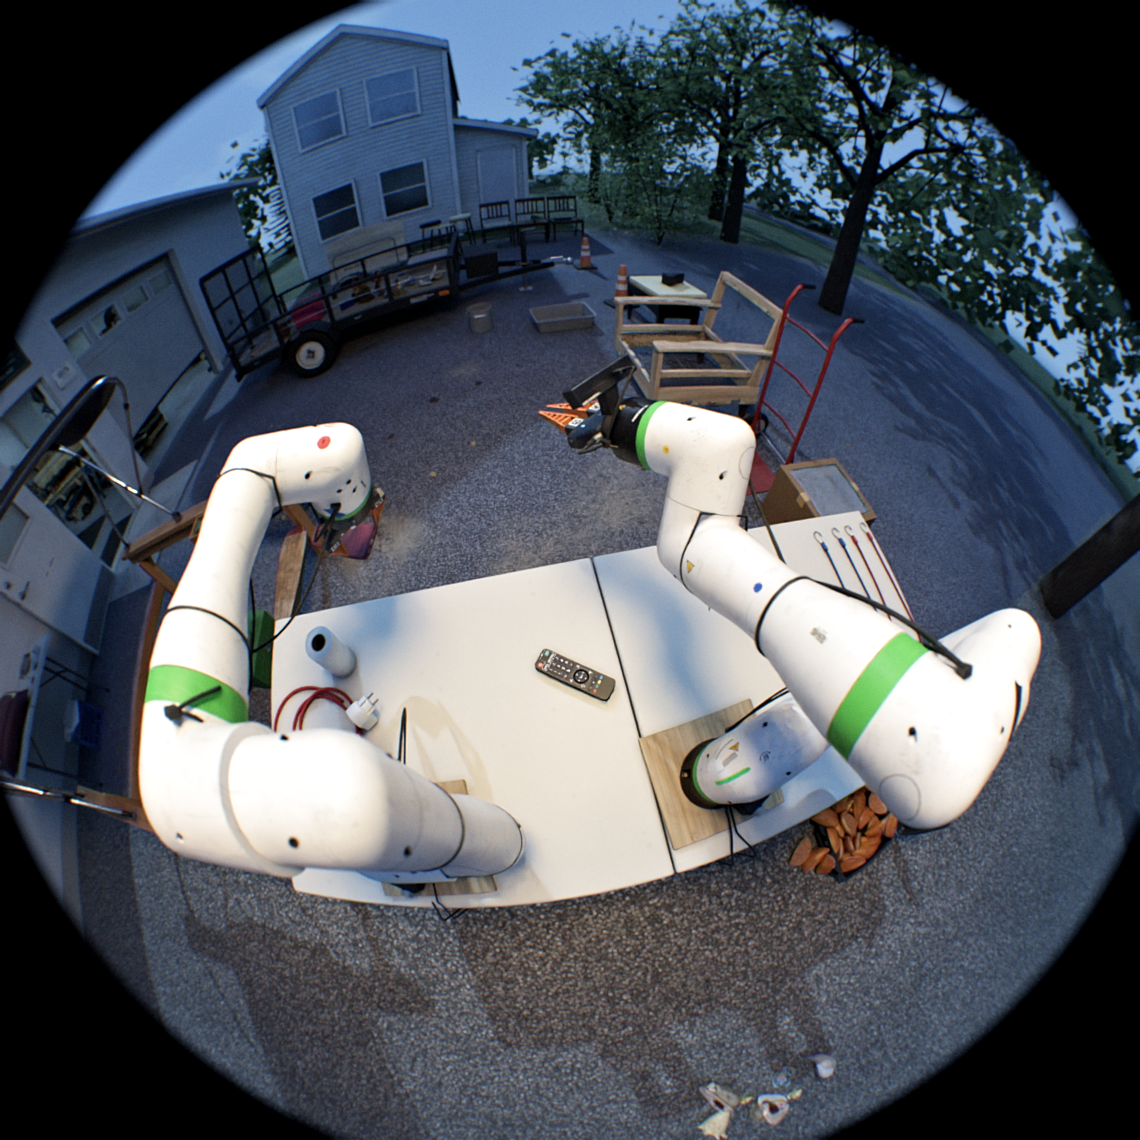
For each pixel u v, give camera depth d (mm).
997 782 1119
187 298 2462
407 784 237
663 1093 533
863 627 289
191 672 213
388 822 189
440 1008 823
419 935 1034
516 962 1002
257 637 1507
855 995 692
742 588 424
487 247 3095
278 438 408
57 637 1050
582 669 869
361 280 2463
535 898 630
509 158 4751
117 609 1713
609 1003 884
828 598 340
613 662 897
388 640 918
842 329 1237
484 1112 447
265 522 397
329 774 178
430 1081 536
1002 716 164
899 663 245
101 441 1585
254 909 918
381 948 966
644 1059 679
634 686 869
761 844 1247
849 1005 665
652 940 1058
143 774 139
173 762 153
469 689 865
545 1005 878
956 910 784
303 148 2712
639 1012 847
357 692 849
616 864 672
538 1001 889
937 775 172
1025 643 201
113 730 1203
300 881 578
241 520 344
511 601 971
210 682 228
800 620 343
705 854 672
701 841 689
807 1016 691
